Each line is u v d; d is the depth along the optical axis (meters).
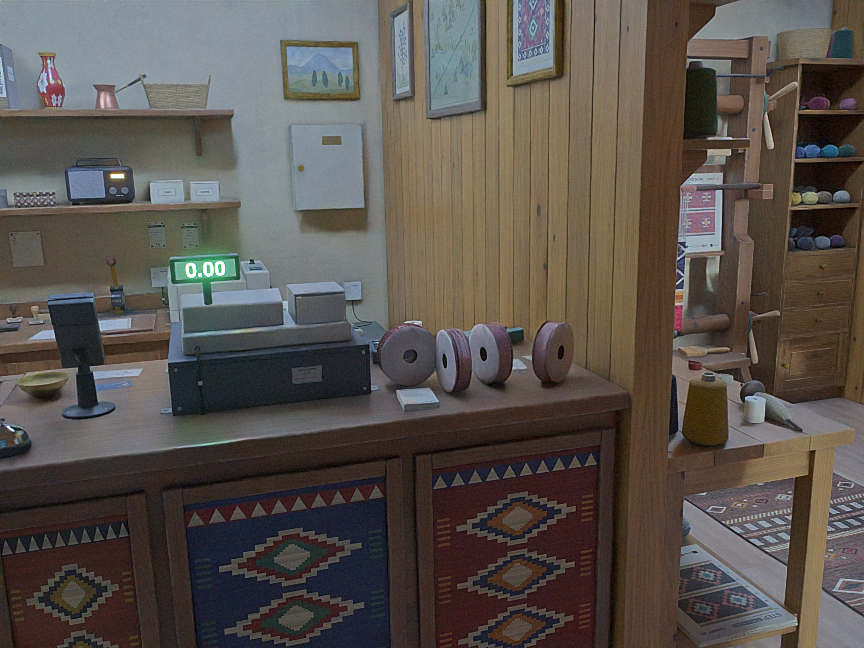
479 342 1.767
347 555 1.607
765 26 4.174
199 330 1.625
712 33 4.084
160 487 1.466
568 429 1.718
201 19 3.321
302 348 1.655
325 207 3.546
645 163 1.589
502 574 1.734
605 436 1.733
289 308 1.765
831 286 4.221
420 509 1.627
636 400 1.699
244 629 1.570
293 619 1.599
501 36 2.215
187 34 3.316
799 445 1.896
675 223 1.639
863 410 4.218
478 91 2.364
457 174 2.677
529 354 2.018
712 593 2.134
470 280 2.639
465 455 1.634
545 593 1.781
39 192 3.095
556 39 1.856
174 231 3.458
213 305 1.628
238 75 3.411
